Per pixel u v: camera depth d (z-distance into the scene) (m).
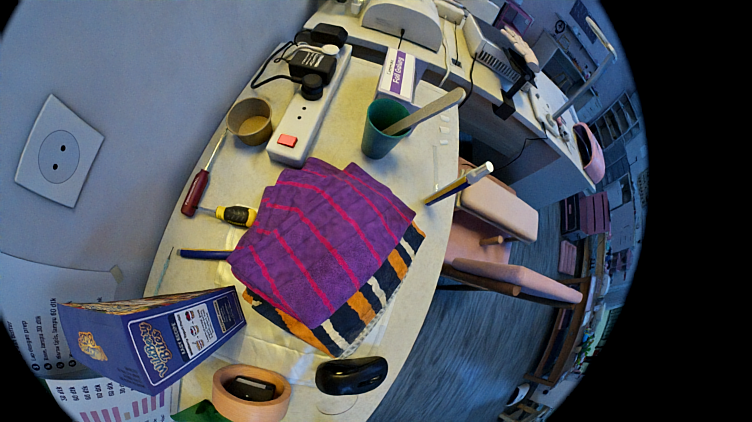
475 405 0.461
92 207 0.145
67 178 0.102
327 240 0.208
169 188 0.277
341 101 0.360
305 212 0.235
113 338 0.061
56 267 0.086
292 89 0.373
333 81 0.329
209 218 0.291
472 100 0.589
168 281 0.255
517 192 0.675
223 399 0.122
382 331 0.227
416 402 0.603
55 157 0.085
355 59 0.403
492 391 0.479
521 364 0.505
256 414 0.115
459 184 0.198
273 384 0.188
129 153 0.186
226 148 0.332
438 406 0.551
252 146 0.332
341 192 0.244
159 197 0.259
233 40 0.286
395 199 0.268
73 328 0.055
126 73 0.143
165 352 0.086
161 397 0.131
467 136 1.198
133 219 0.215
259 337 0.229
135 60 0.146
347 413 0.172
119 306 0.104
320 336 0.183
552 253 0.821
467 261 0.320
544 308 0.661
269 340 0.227
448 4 0.464
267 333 0.232
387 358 0.210
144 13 0.123
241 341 0.226
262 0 0.294
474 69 0.410
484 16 0.721
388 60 0.292
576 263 0.699
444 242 0.268
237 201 0.300
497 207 0.428
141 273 0.240
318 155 0.323
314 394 0.192
